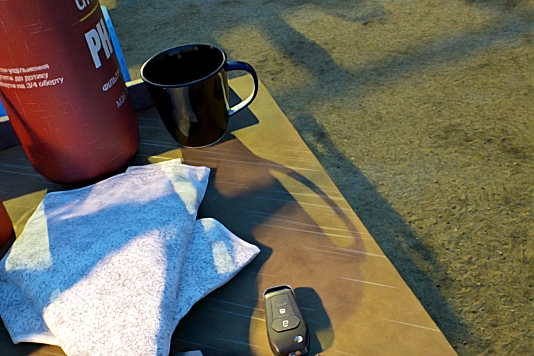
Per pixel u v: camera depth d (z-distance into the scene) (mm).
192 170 702
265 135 752
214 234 608
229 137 760
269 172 697
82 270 550
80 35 635
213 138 742
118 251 558
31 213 705
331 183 667
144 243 559
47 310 540
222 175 706
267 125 767
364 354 504
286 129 755
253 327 540
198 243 598
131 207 639
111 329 507
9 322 568
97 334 509
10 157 796
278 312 528
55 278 553
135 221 602
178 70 762
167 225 585
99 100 672
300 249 601
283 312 527
